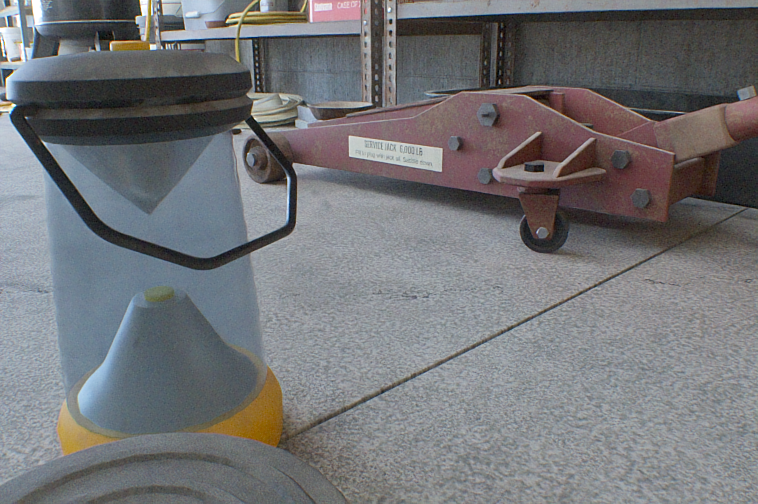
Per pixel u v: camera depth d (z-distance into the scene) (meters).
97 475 0.185
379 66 1.507
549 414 0.424
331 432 0.407
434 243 0.791
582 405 0.434
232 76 0.309
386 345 0.525
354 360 0.501
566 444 0.392
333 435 0.404
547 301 0.611
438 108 0.906
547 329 0.551
